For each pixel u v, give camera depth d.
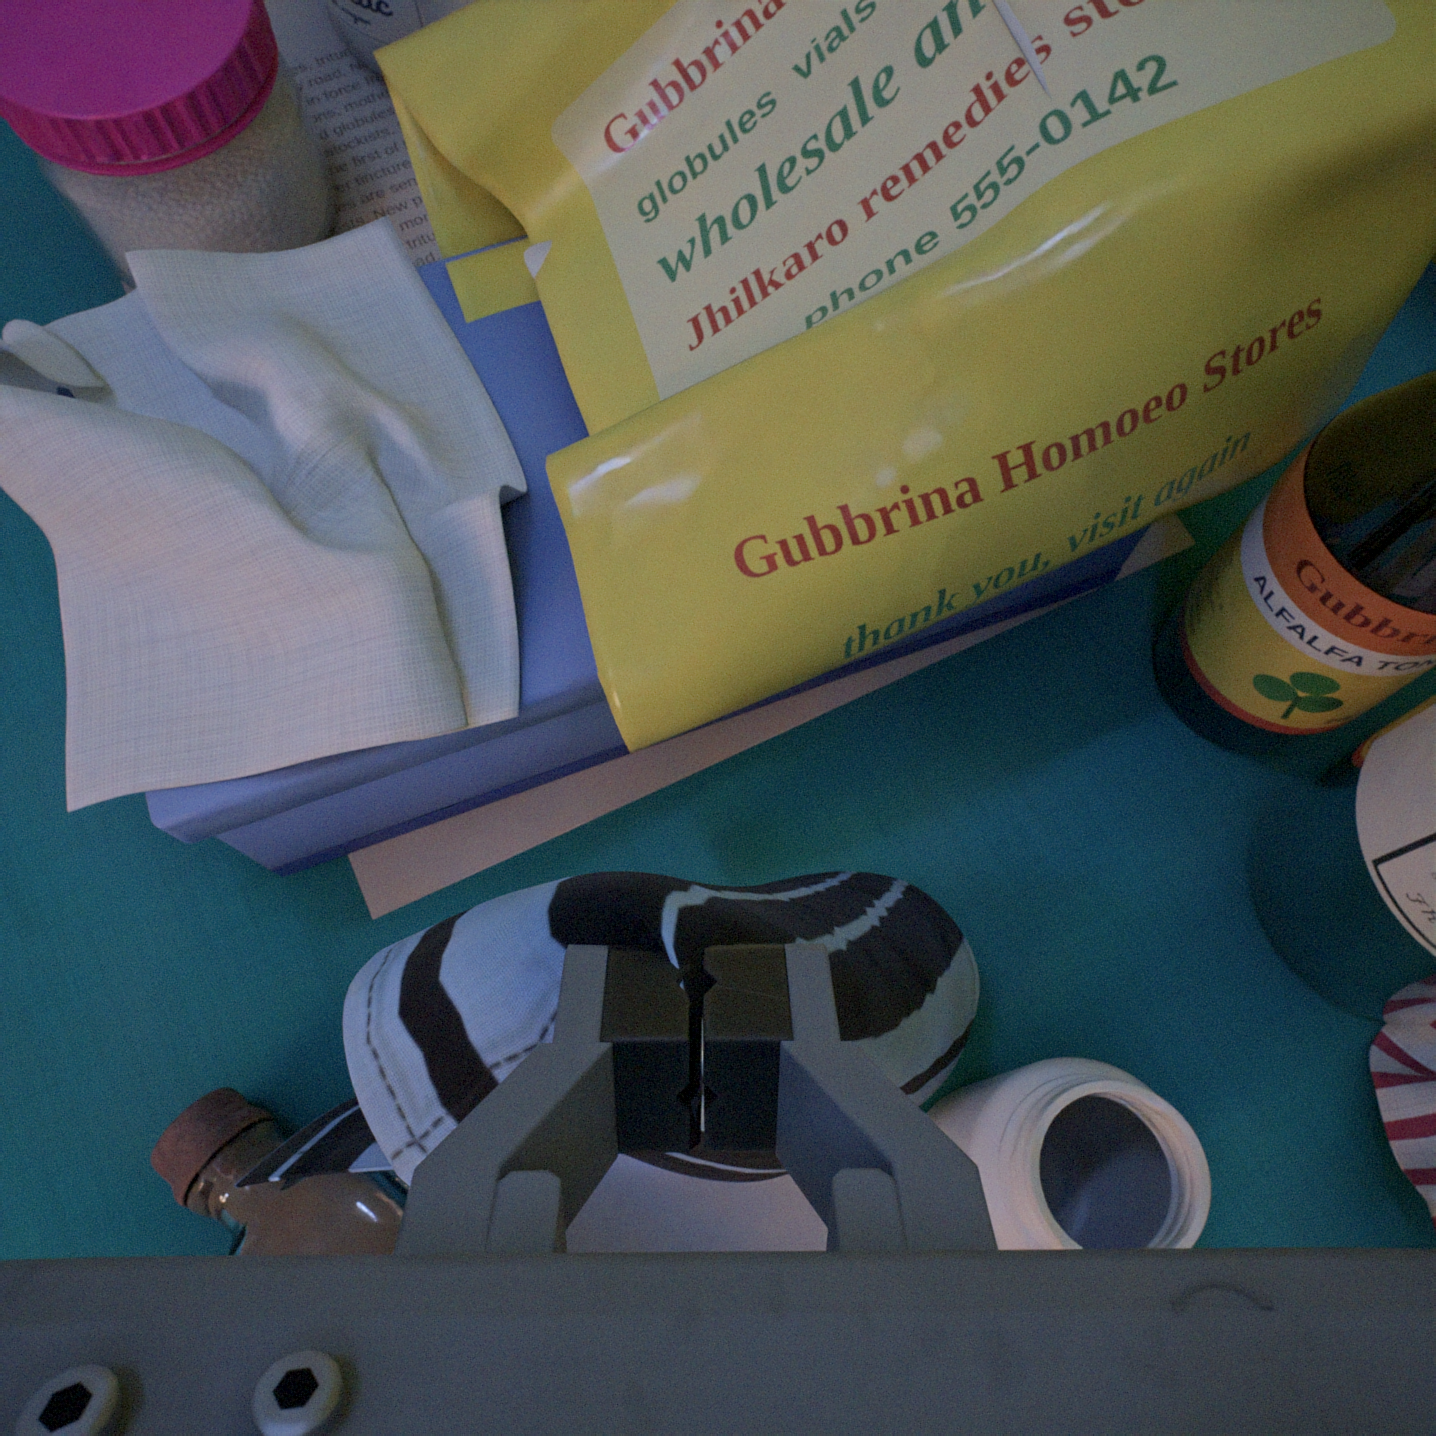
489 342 0.310
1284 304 0.243
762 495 0.244
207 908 0.333
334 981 0.326
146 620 0.281
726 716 0.347
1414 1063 0.313
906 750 0.347
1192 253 0.225
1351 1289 0.093
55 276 0.408
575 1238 0.303
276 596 0.268
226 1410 0.085
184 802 0.268
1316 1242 0.302
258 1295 0.092
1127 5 0.228
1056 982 0.325
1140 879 0.334
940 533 0.244
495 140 0.295
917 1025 0.230
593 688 0.282
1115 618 0.362
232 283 0.308
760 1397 0.085
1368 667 0.280
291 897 0.334
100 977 0.327
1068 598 0.364
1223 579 0.305
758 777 0.345
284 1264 0.095
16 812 0.343
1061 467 0.243
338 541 0.270
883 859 0.336
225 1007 0.324
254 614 0.273
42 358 0.290
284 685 0.272
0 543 0.373
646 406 0.284
